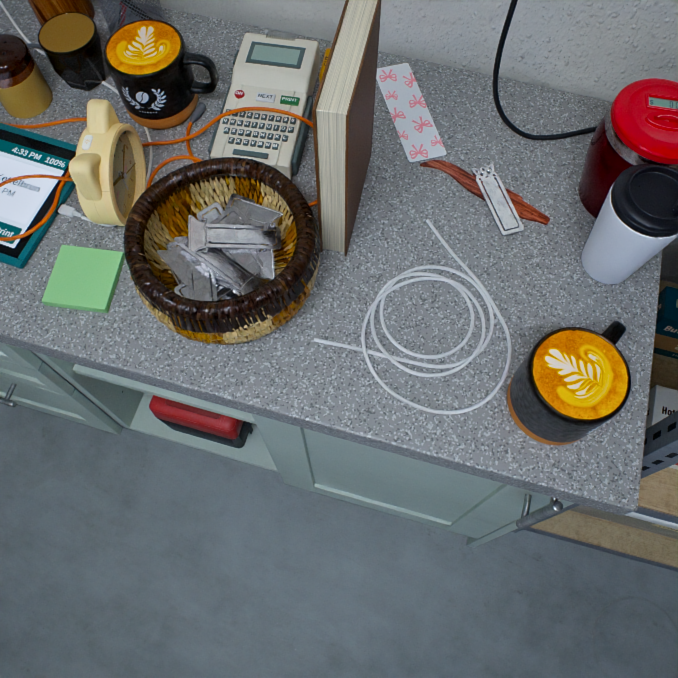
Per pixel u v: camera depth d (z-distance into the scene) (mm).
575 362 594
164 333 710
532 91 852
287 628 1409
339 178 620
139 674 1371
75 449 1567
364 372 693
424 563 1465
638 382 689
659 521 1136
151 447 1570
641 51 791
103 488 1529
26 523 1496
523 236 761
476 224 768
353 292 731
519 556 1471
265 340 707
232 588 1442
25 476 1540
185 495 1524
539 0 769
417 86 853
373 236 761
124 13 854
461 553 1474
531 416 615
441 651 1392
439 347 705
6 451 1564
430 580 1450
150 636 1401
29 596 1432
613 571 1457
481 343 700
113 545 1478
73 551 1472
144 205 659
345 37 573
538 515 771
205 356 700
